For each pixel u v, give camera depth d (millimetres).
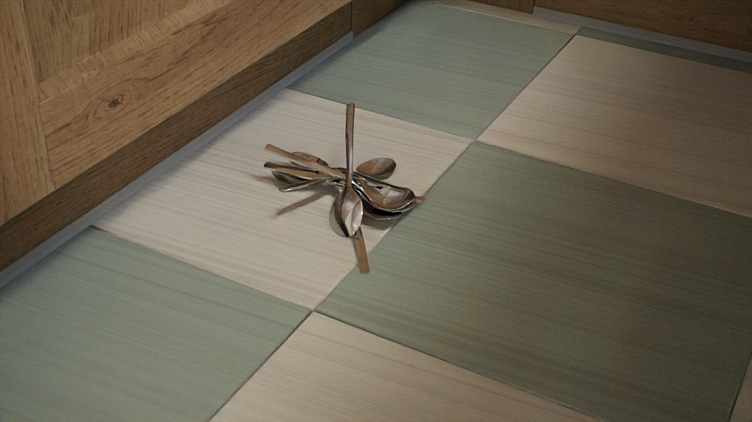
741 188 905
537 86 1073
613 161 941
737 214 868
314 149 947
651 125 1004
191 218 844
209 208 857
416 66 1109
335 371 689
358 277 779
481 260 802
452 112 1018
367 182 880
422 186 896
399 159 935
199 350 704
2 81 618
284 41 908
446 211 862
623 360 705
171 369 687
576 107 1033
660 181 912
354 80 1076
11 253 761
